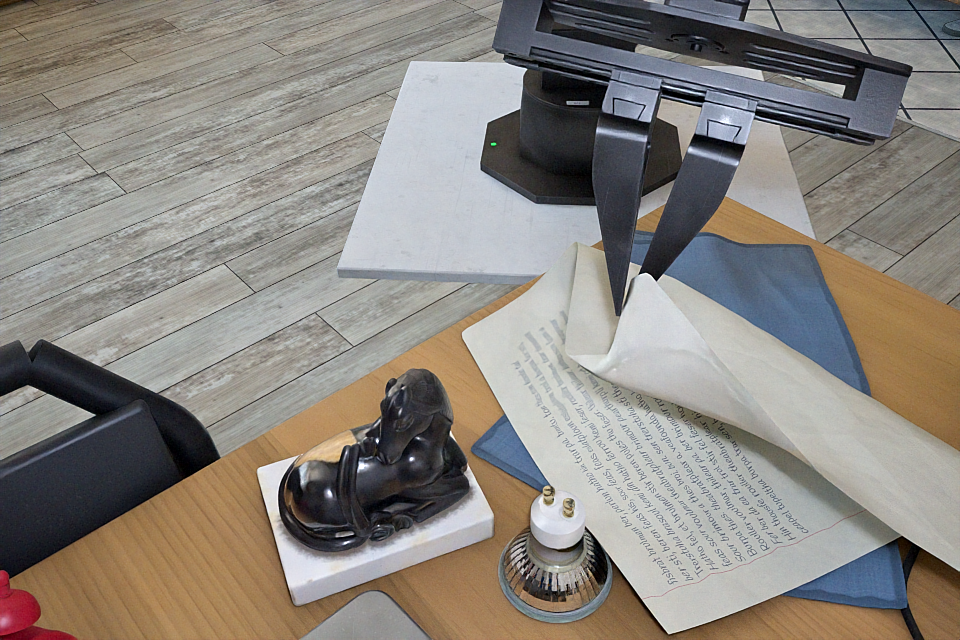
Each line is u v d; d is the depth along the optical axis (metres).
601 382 0.455
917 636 0.360
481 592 0.385
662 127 0.952
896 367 0.483
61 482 0.418
